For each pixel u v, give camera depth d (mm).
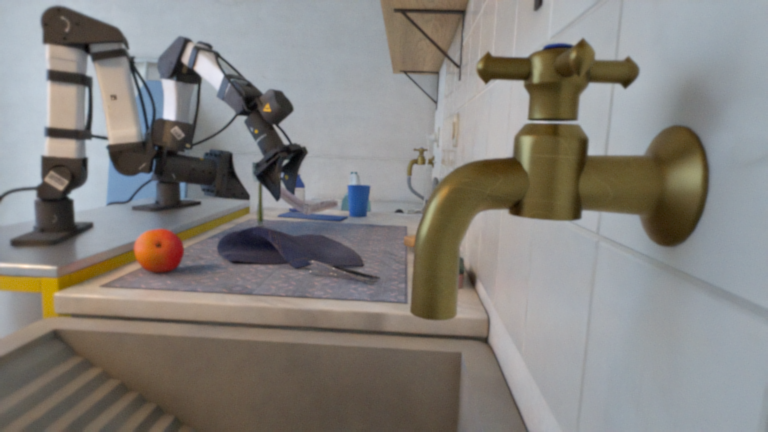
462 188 215
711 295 190
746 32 176
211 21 2215
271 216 1468
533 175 211
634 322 250
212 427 639
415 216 1594
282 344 618
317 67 2221
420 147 2132
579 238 333
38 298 2135
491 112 710
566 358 347
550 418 381
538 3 459
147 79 2230
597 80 214
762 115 166
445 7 1124
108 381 628
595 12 323
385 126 2243
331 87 2230
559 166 207
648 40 248
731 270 178
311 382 624
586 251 319
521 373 476
